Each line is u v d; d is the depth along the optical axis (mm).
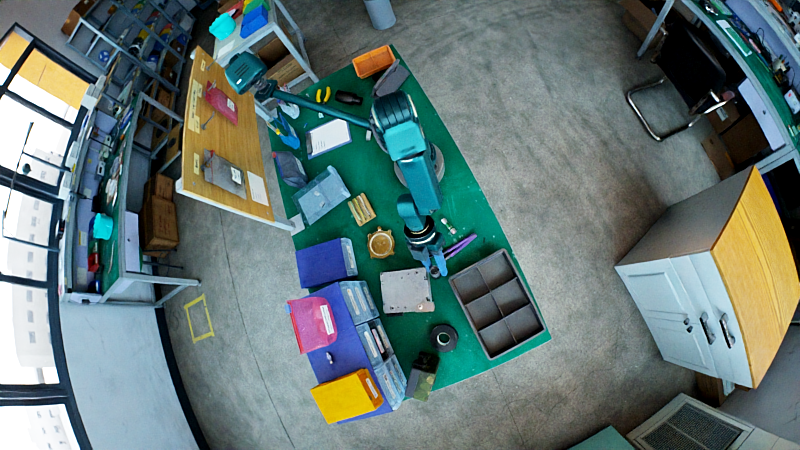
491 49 1756
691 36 680
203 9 3346
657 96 1420
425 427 1319
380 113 385
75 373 722
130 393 1129
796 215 799
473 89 1707
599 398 1146
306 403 1476
